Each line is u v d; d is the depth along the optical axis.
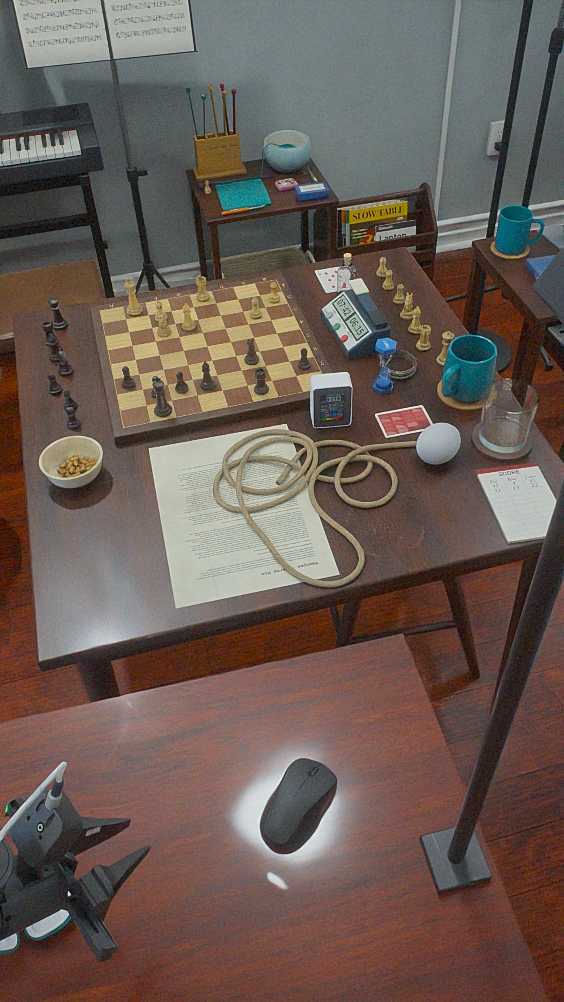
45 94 2.443
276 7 2.444
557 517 0.472
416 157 2.909
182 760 0.973
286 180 2.561
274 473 1.317
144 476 1.321
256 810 0.929
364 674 1.046
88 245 2.813
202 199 2.527
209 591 1.159
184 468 1.331
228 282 1.708
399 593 2.067
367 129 2.787
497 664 1.919
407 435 1.370
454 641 1.965
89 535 1.238
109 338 1.550
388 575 1.169
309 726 0.998
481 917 0.846
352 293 1.573
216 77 2.538
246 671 1.054
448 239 3.171
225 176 2.625
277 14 2.458
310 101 2.668
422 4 2.549
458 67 2.720
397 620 2.012
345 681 1.040
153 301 1.631
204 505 1.273
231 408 1.400
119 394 1.435
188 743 0.988
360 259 1.754
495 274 2.089
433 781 0.946
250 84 2.580
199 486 1.302
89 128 2.300
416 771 0.955
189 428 1.389
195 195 2.565
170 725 1.005
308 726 0.998
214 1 2.388
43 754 0.984
